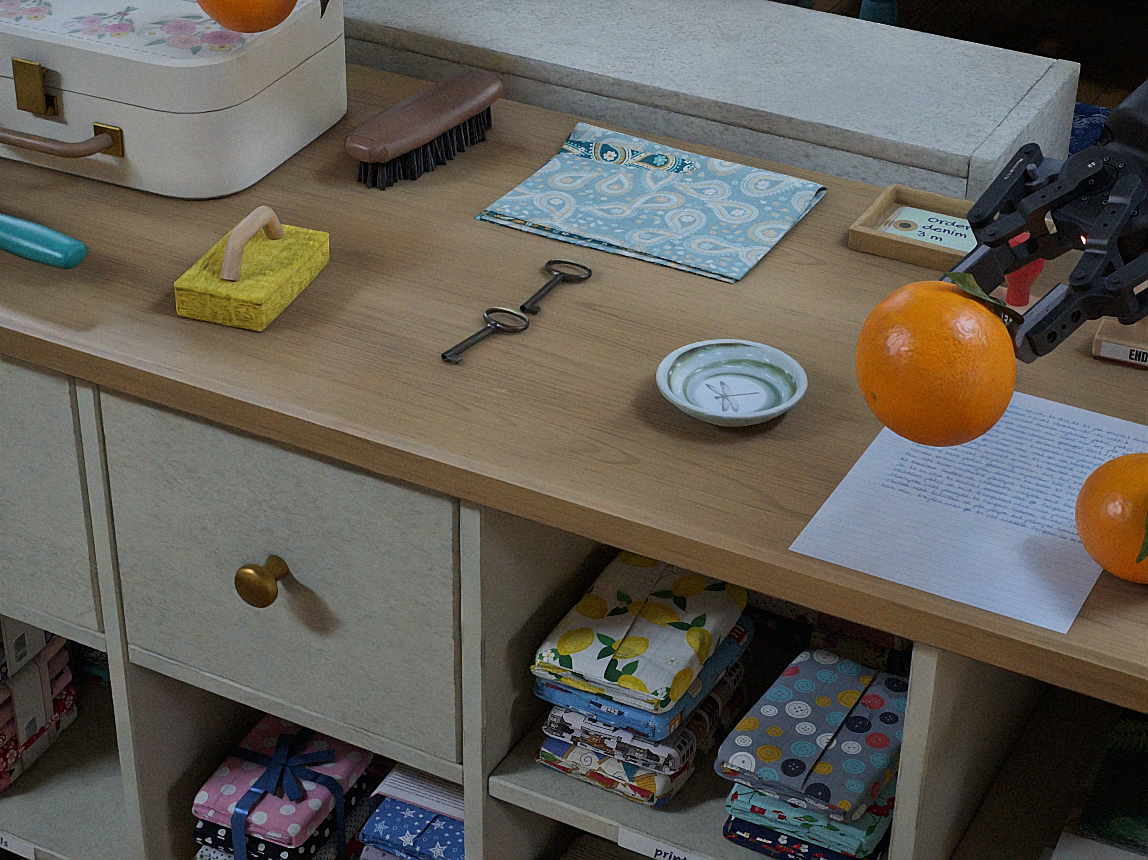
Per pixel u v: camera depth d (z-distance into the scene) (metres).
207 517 1.592
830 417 1.461
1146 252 1.082
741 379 1.483
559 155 1.777
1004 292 1.568
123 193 1.718
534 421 1.452
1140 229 1.102
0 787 1.935
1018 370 1.515
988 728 1.527
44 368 1.600
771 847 1.508
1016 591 1.303
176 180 1.699
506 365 1.511
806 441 1.436
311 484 1.527
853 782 1.466
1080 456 1.425
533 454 1.419
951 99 1.840
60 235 1.588
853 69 1.888
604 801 1.565
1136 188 1.105
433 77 1.956
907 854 1.429
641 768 1.554
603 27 1.958
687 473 1.403
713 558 1.351
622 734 1.546
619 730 1.548
